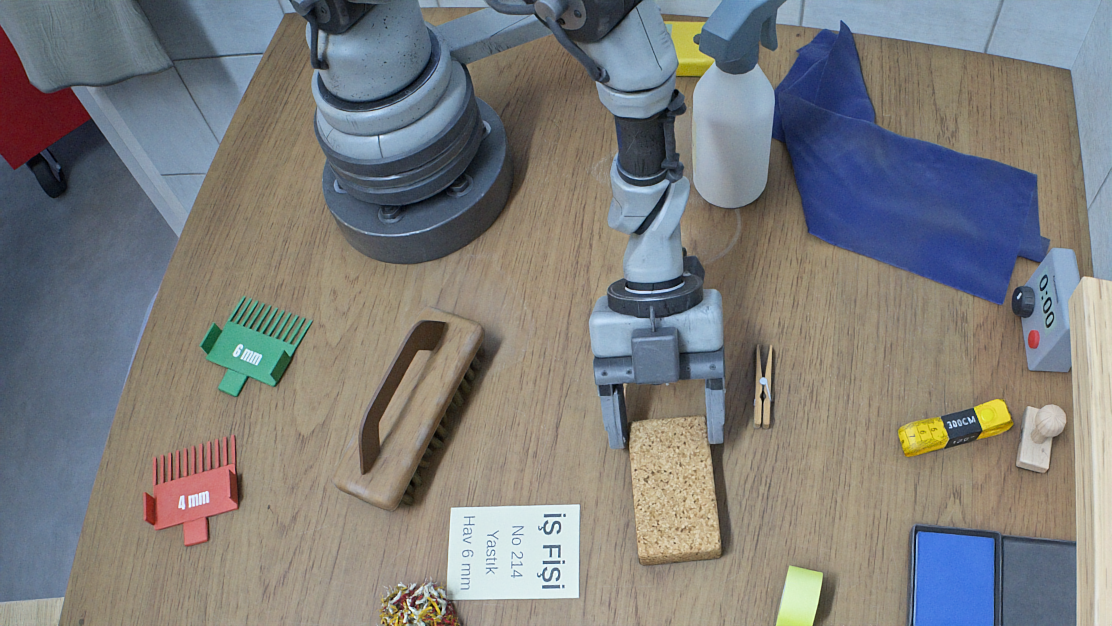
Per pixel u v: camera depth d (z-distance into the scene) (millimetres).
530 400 786
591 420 783
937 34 934
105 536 725
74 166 1825
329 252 826
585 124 885
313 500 748
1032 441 780
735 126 746
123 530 728
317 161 861
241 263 819
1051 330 774
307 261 822
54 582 1511
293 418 770
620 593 738
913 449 770
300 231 833
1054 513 778
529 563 740
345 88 657
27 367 1651
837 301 832
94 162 1829
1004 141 906
